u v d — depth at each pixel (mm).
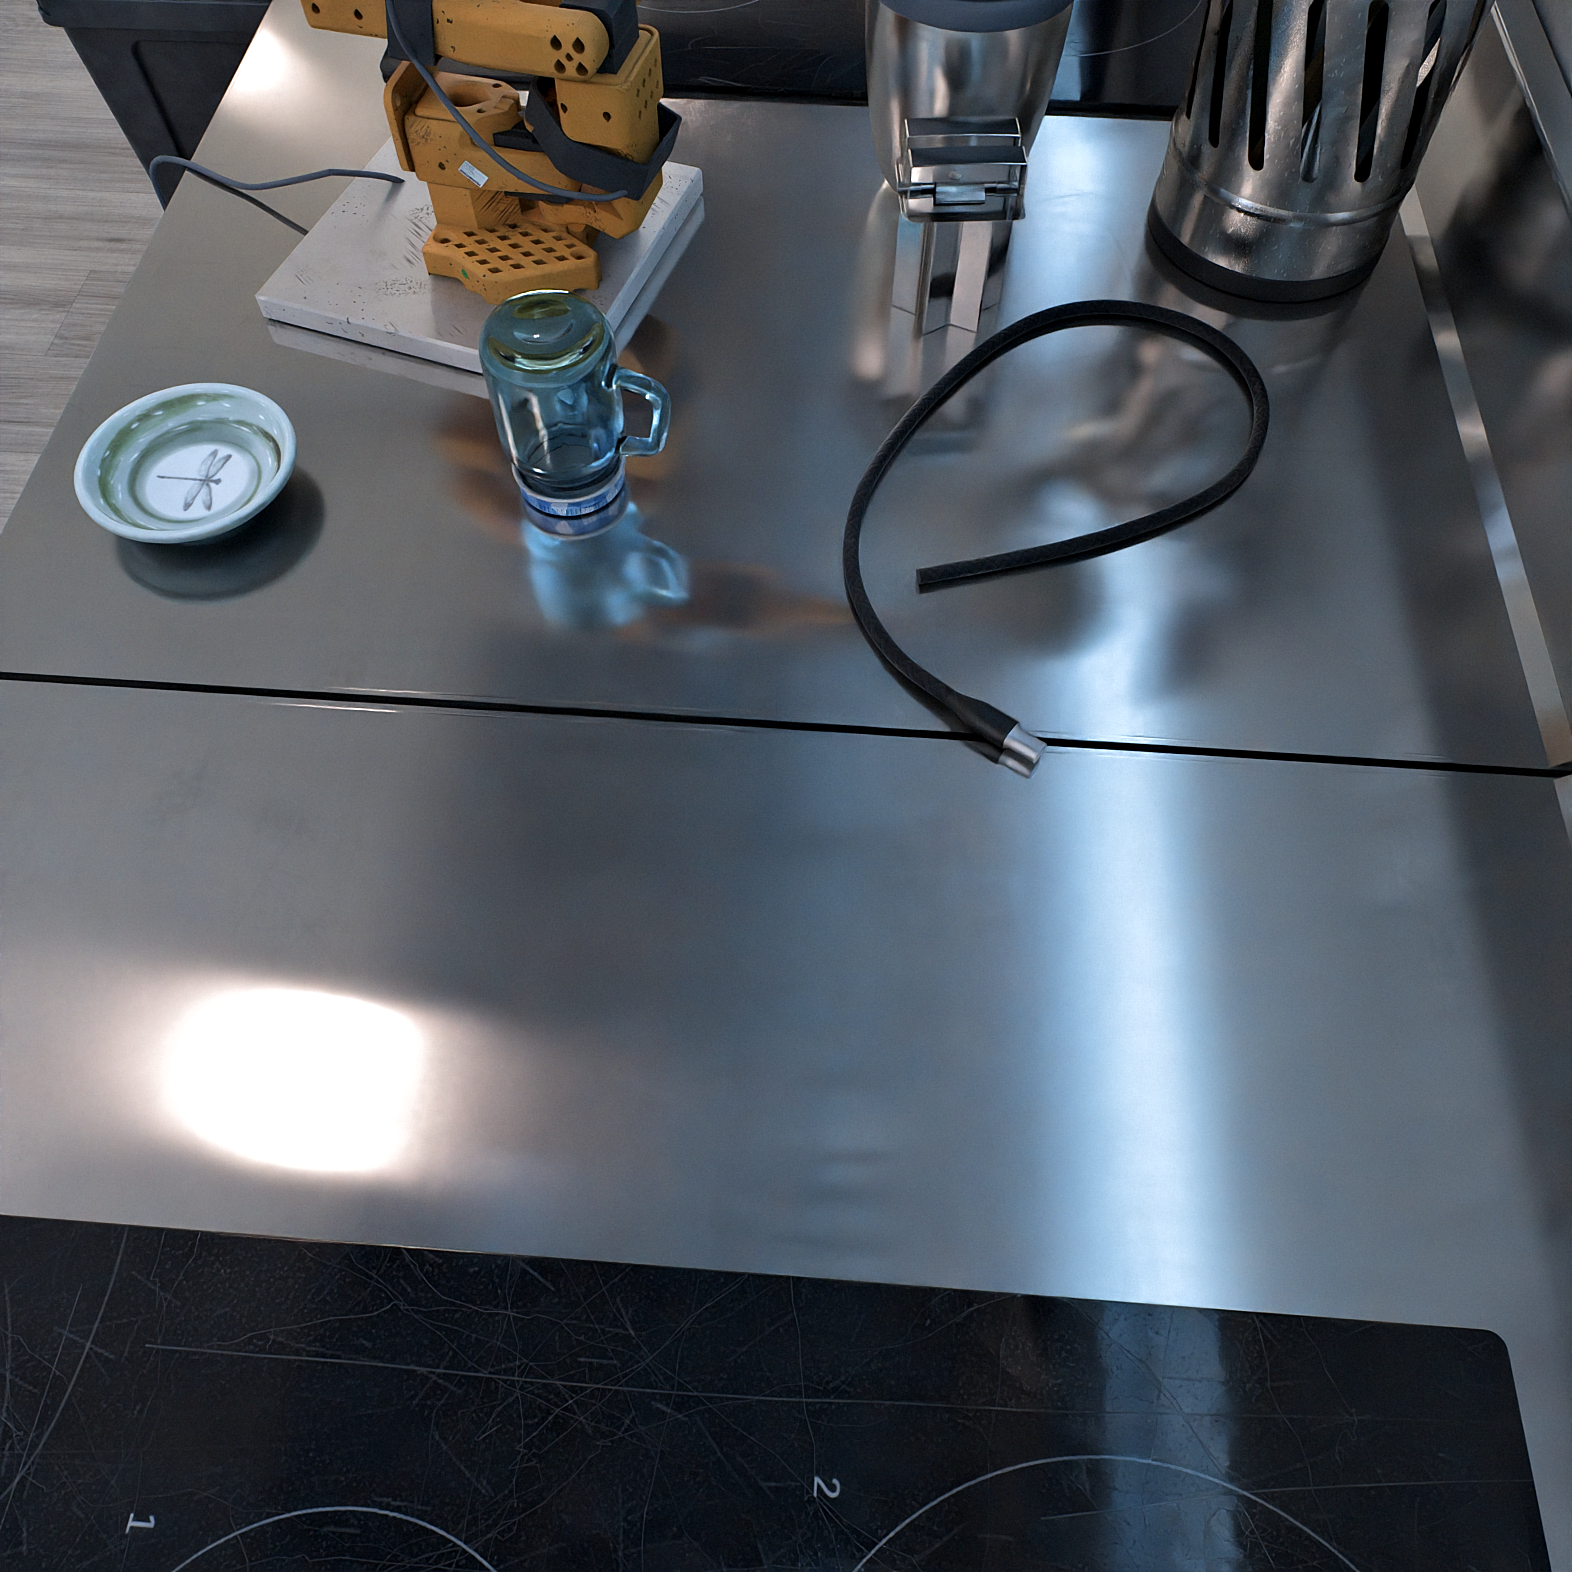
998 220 601
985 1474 389
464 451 613
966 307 648
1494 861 503
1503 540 582
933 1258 426
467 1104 452
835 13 799
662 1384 402
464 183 627
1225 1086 456
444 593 569
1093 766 524
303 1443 393
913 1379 403
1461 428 622
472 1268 419
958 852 504
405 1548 379
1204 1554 379
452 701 540
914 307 661
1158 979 477
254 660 550
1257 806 515
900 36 615
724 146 737
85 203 2079
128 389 634
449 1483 387
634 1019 468
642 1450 392
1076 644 556
